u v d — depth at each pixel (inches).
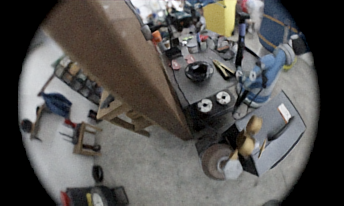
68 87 56.83
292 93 27.66
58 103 41.10
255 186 19.51
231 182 26.26
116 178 44.06
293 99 26.10
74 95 62.85
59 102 41.24
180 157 41.65
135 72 7.34
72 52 3.78
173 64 26.09
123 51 5.54
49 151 23.47
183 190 31.82
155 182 37.77
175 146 45.57
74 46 3.57
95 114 78.80
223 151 11.28
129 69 6.92
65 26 2.19
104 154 57.40
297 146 14.97
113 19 3.88
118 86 7.93
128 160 49.22
